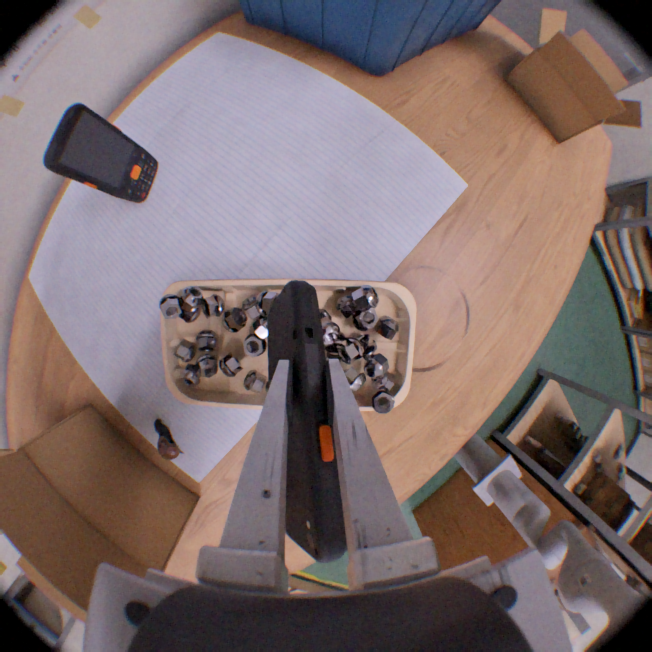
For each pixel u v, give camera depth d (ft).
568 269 0.926
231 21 0.654
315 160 0.826
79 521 0.427
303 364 0.419
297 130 0.803
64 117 0.268
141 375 0.906
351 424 0.318
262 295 0.767
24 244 0.727
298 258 0.875
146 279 0.855
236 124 0.785
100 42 0.297
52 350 0.868
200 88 0.738
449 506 3.748
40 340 0.855
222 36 0.676
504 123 0.812
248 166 0.817
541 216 0.885
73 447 0.654
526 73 0.604
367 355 0.863
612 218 3.010
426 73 0.767
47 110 0.362
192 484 0.990
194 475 0.980
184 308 0.767
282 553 0.192
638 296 3.248
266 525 0.193
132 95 0.704
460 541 2.953
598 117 0.445
